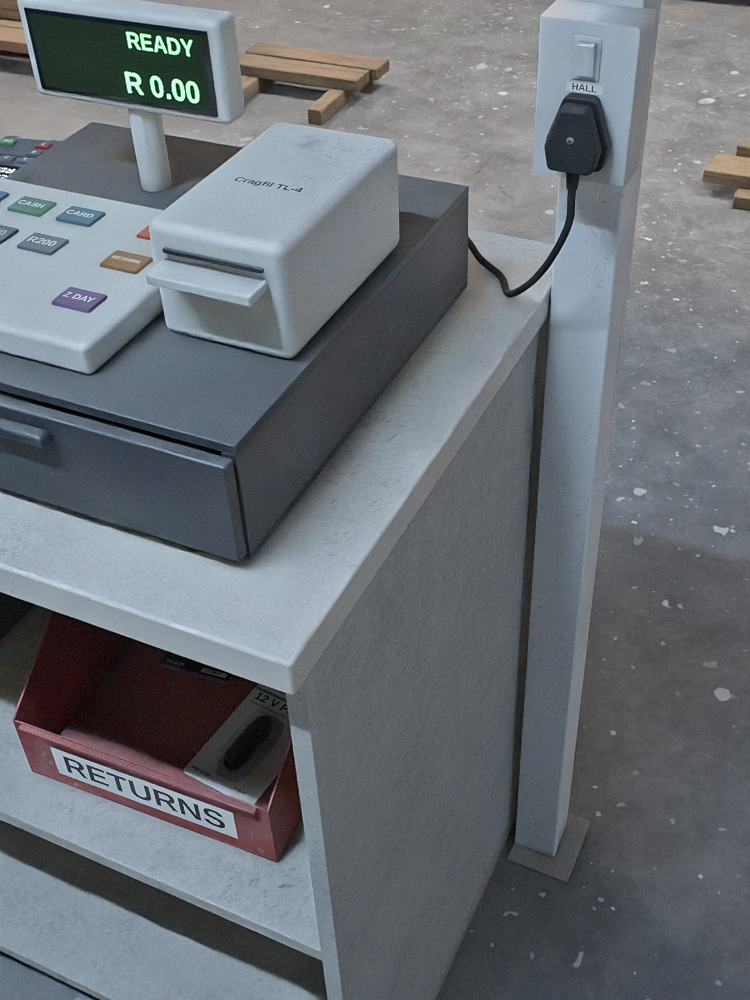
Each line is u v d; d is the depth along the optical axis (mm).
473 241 1186
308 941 1109
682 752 1817
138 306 862
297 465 862
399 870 1192
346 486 899
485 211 3209
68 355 826
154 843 1197
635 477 2325
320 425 881
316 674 838
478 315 1079
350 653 892
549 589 1351
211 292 792
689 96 3756
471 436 1035
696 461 2355
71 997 1555
